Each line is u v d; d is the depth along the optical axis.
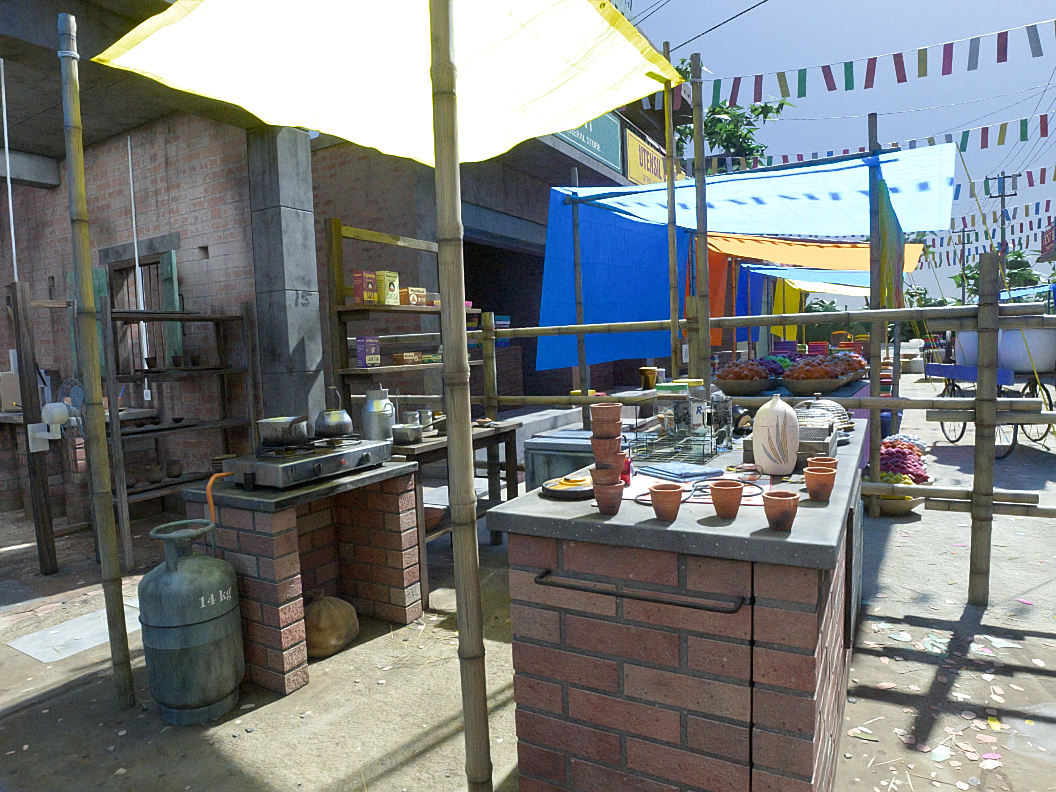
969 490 2.857
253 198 4.371
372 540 2.933
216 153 4.517
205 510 2.427
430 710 2.187
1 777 1.842
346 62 2.194
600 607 1.330
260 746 2.001
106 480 2.166
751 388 4.829
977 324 2.779
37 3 2.960
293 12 1.937
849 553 1.926
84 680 2.437
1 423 5.333
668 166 3.035
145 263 5.047
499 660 2.529
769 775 1.193
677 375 3.115
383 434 3.106
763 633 1.177
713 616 1.217
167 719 2.141
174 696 2.085
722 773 1.236
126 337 5.401
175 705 2.095
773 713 1.179
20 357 3.589
